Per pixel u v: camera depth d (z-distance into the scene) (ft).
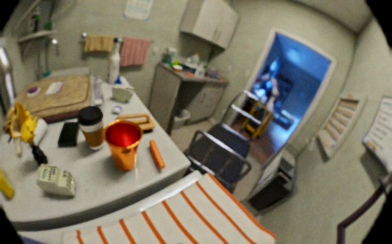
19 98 0.467
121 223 0.502
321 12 2.069
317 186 1.754
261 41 4.937
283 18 3.700
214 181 1.008
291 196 2.632
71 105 0.908
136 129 0.824
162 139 1.253
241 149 5.358
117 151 0.661
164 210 0.681
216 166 4.103
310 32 3.010
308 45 3.315
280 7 3.537
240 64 6.091
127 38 3.573
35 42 0.915
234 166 4.343
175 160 1.090
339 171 1.240
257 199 3.647
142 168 0.906
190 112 6.679
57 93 0.901
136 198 0.828
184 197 0.809
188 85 6.433
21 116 0.245
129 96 1.489
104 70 3.920
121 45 3.792
